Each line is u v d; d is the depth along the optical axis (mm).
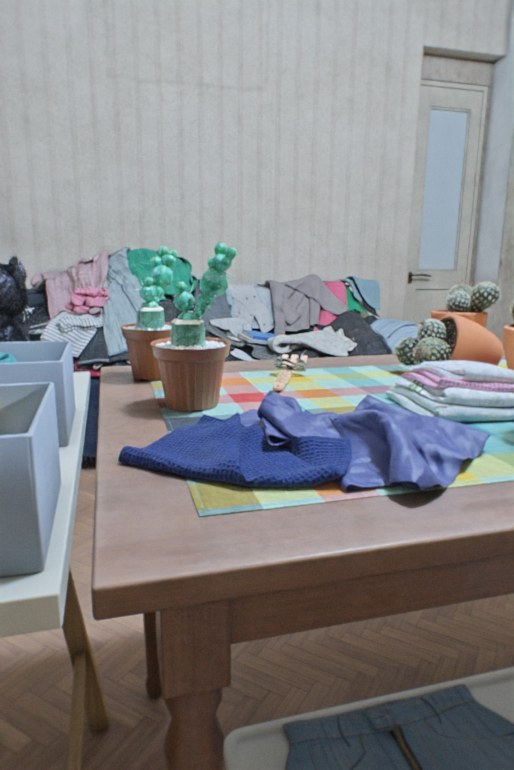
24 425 516
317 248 3518
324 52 3259
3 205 2987
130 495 513
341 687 1255
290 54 3210
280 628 490
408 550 433
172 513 478
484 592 546
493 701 1023
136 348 967
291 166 3357
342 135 3399
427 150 3704
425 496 517
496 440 677
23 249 3061
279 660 1338
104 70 2972
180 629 451
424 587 524
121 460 587
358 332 2960
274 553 414
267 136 3279
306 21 3193
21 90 2890
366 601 509
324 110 3335
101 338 2506
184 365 761
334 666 1320
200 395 782
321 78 3288
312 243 3502
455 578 532
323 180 3430
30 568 382
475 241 3948
